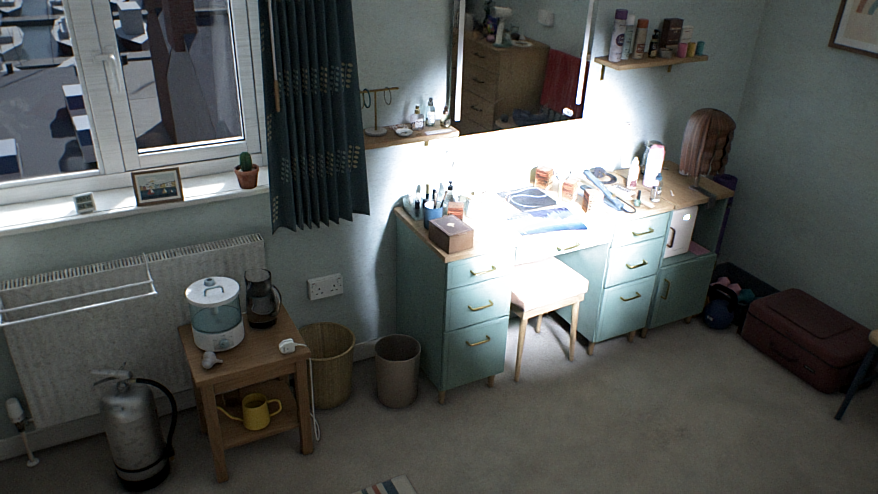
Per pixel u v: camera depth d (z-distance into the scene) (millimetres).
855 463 2814
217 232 2677
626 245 3086
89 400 2639
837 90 3238
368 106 2629
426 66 2770
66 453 2724
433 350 2937
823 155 3365
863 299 3333
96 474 2637
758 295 3828
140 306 2557
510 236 2786
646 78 3336
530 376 3228
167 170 2487
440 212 2774
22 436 2601
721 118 3032
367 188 2664
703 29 3364
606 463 2771
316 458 2744
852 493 2676
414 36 2689
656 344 3478
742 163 3793
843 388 3182
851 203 3289
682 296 3438
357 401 3041
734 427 2974
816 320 3319
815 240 3496
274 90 2351
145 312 2582
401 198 2997
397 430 2894
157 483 2583
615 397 3119
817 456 2841
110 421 2401
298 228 2832
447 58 2797
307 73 2363
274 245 2816
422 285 2900
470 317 2828
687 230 3308
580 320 3354
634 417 3009
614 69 3220
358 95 2493
